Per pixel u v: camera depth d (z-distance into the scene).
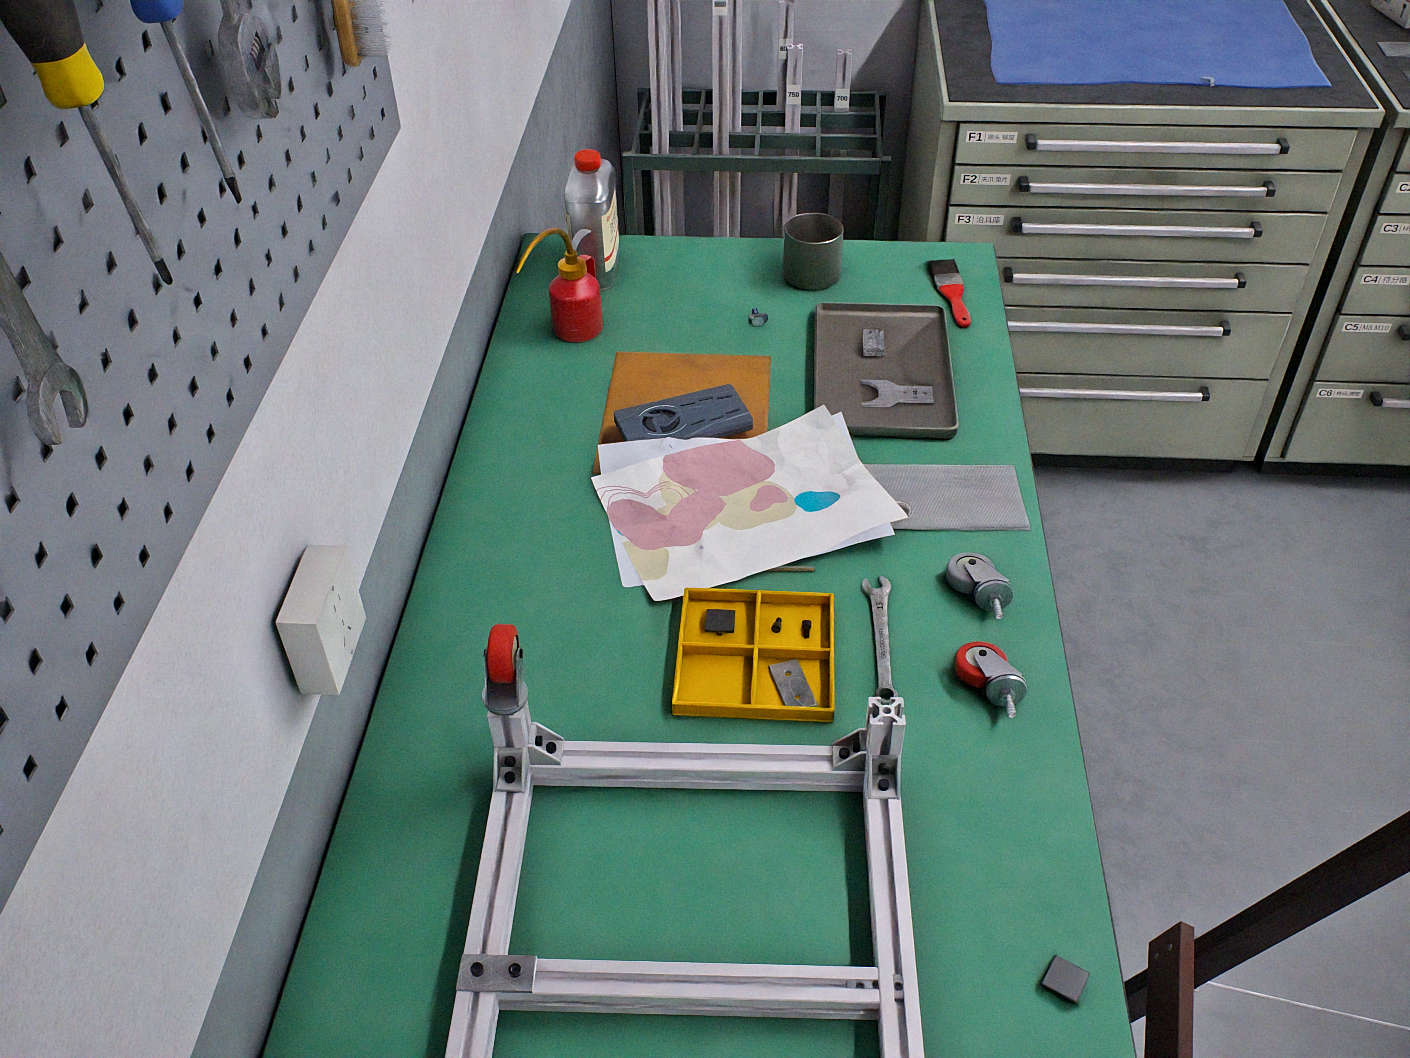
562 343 1.693
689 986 1.014
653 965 1.028
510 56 1.783
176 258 0.791
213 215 0.839
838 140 2.568
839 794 1.177
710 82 2.805
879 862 1.091
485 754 1.217
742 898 1.103
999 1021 1.021
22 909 0.689
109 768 0.774
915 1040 0.980
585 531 1.434
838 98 2.677
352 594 1.080
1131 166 2.231
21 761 0.647
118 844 0.788
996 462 1.506
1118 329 2.421
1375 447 2.607
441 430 1.495
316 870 1.135
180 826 0.870
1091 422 2.614
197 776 0.893
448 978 1.055
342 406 1.158
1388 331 2.419
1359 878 1.373
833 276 1.766
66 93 0.603
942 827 1.150
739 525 1.429
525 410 1.592
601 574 1.385
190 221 0.808
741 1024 1.022
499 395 1.615
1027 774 1.190
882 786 1.134
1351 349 2.452
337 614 1.045
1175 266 2.357
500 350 1.684
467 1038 0.996
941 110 2.200
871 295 1.761
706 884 1.113
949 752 1.209
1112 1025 1.017
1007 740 1.218
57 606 0.674
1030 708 1.245
